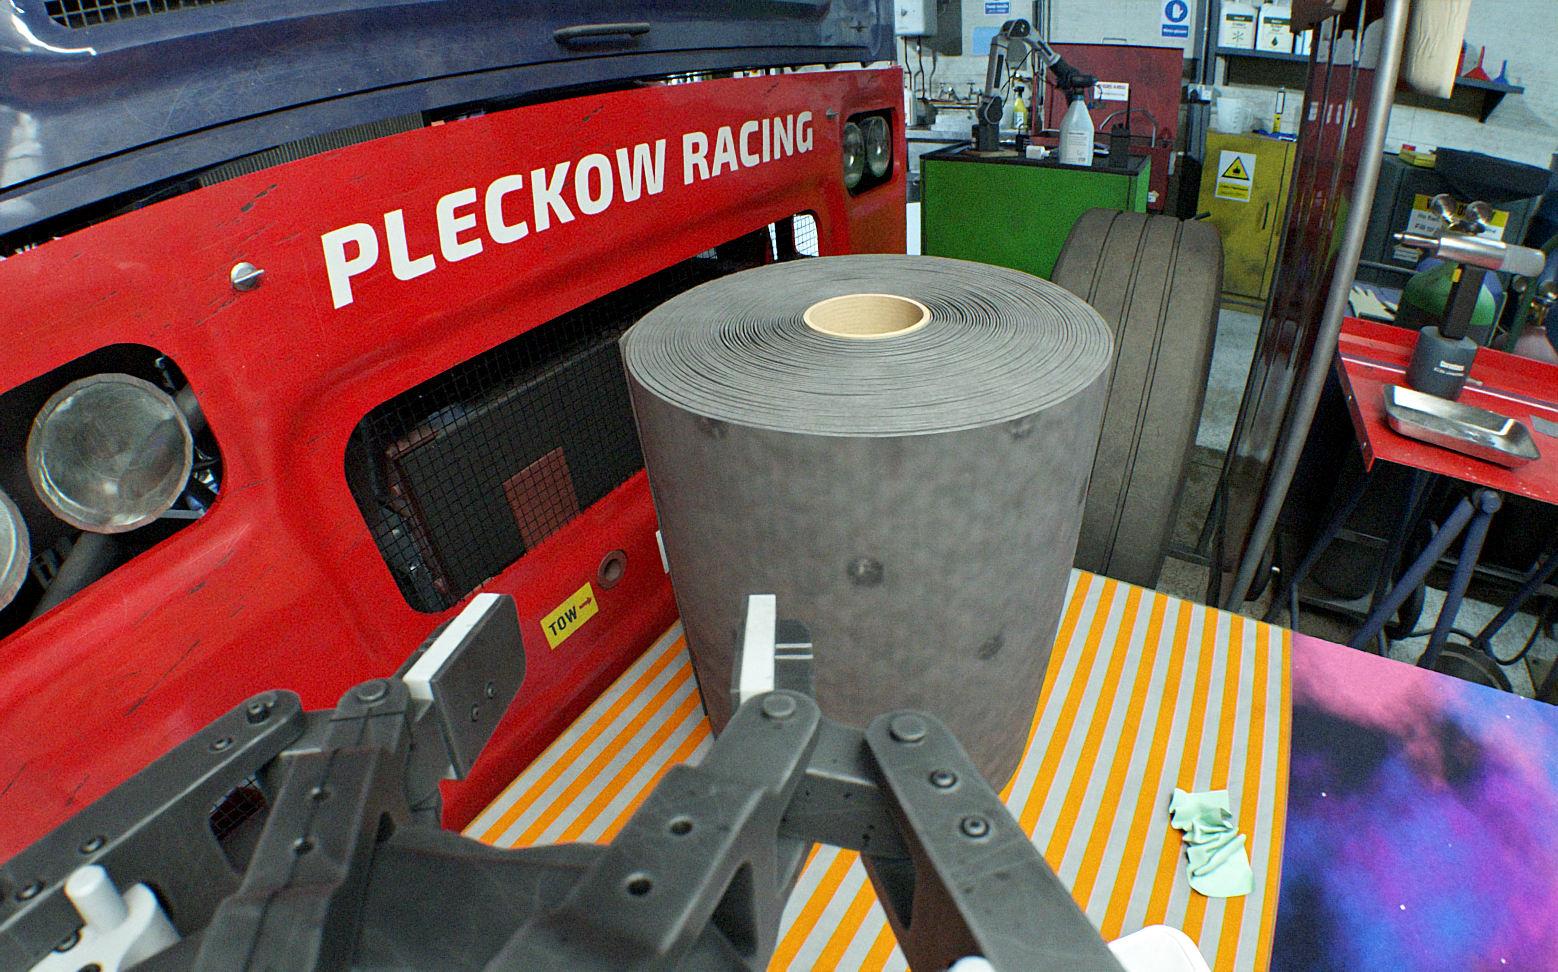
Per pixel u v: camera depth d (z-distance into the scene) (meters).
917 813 0.075
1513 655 1.312
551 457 1.032
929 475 0.318
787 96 1.104
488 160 0.674
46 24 0.328
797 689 0.110
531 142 0.712
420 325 0.666
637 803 0.572
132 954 0.053
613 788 0.586
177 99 0.440
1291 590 1.374
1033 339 0.388
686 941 0.056
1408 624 1.347
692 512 0.388
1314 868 0.439
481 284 0.715
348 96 0.575
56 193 0.383
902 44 4.091
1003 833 0.071
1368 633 0.943
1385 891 0.406
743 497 0.350
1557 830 0.397
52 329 0.379
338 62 0.548
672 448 0.371
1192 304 0.965
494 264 0.721
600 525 1.008
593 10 0.774
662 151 0.890
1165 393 0.947
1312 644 0.637
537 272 0.775
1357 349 1.100
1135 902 0.450
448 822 0.832
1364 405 0.926
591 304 1.349
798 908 0.482
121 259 0.408
